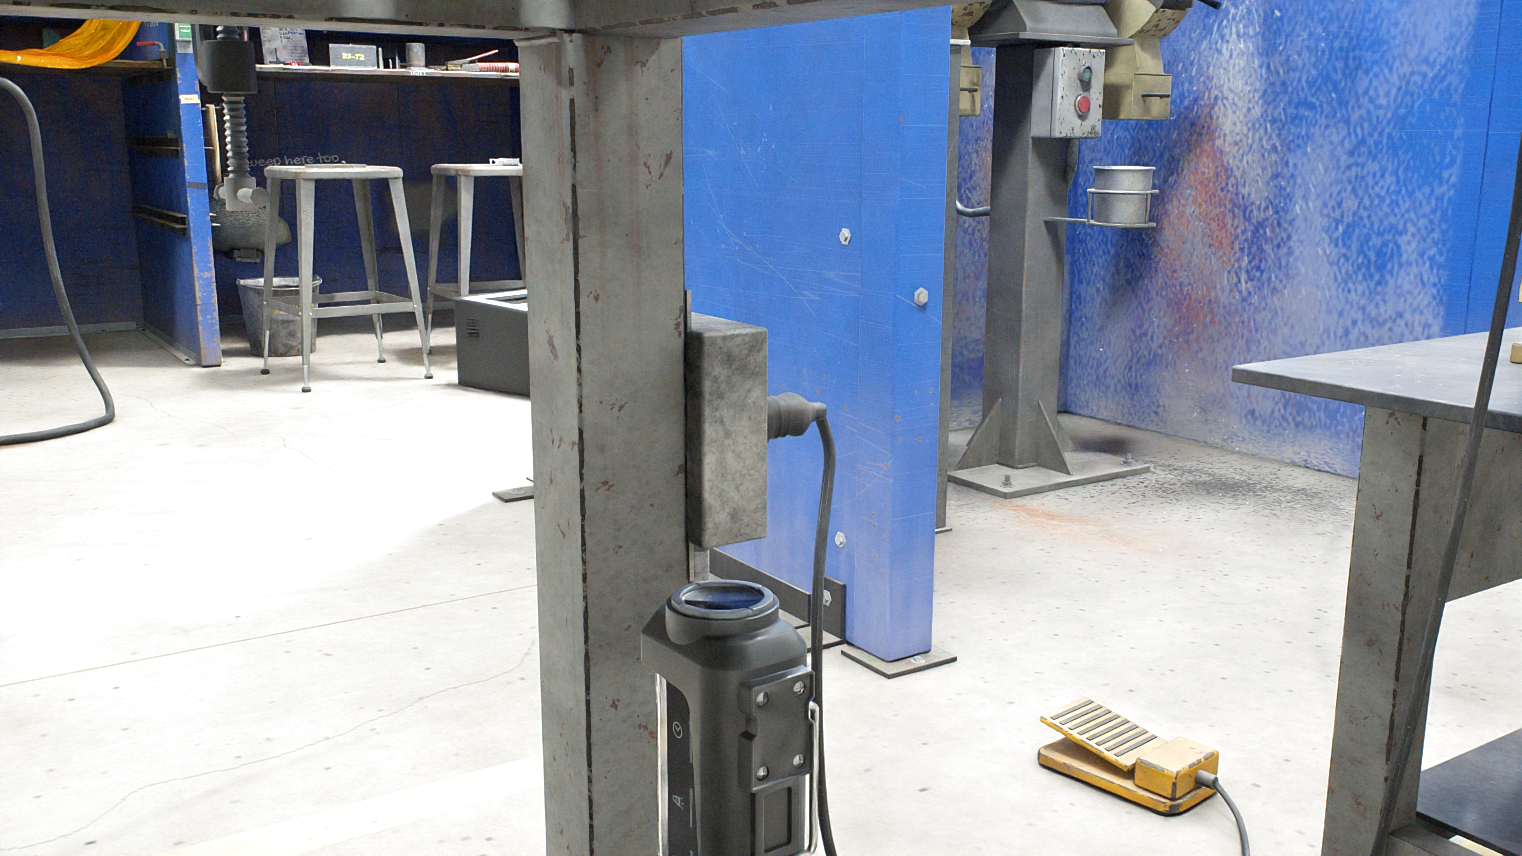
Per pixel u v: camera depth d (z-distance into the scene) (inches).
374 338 187.39
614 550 33.27
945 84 66.58
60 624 77.49
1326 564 89.69
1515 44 96.84
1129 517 100.59
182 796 57.43
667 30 29.30
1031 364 111.42
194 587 83.94
